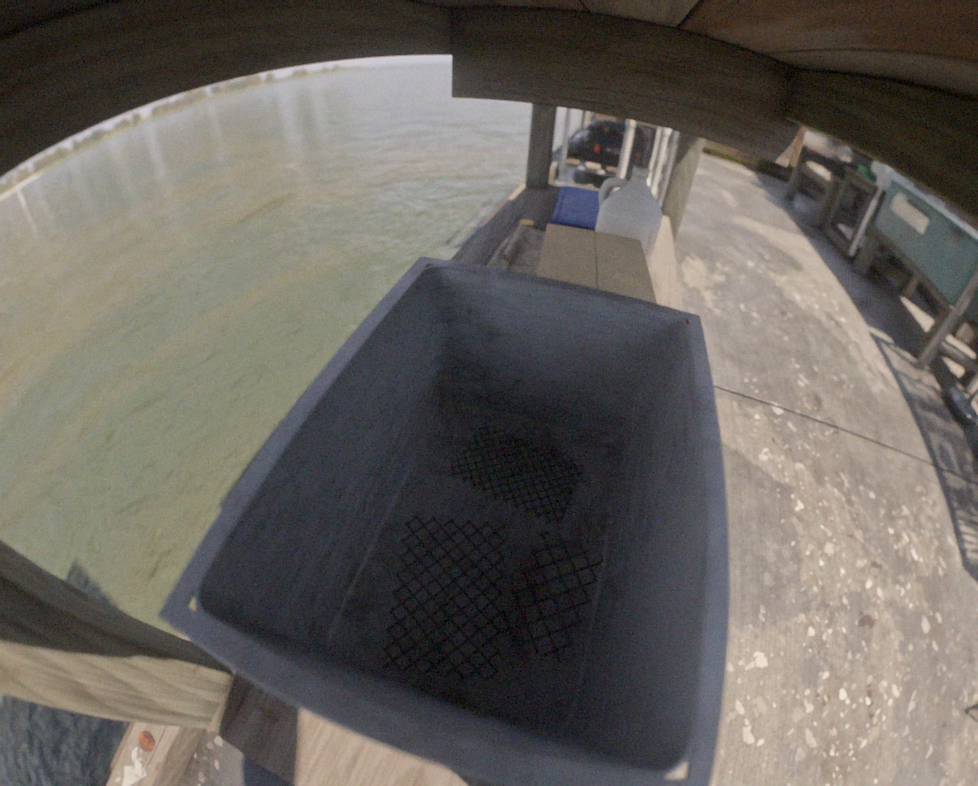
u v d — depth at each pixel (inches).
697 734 6.70
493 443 23.69
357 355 15.13
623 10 13.93
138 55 5.62
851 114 9.47
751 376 44.05
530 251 39.44
